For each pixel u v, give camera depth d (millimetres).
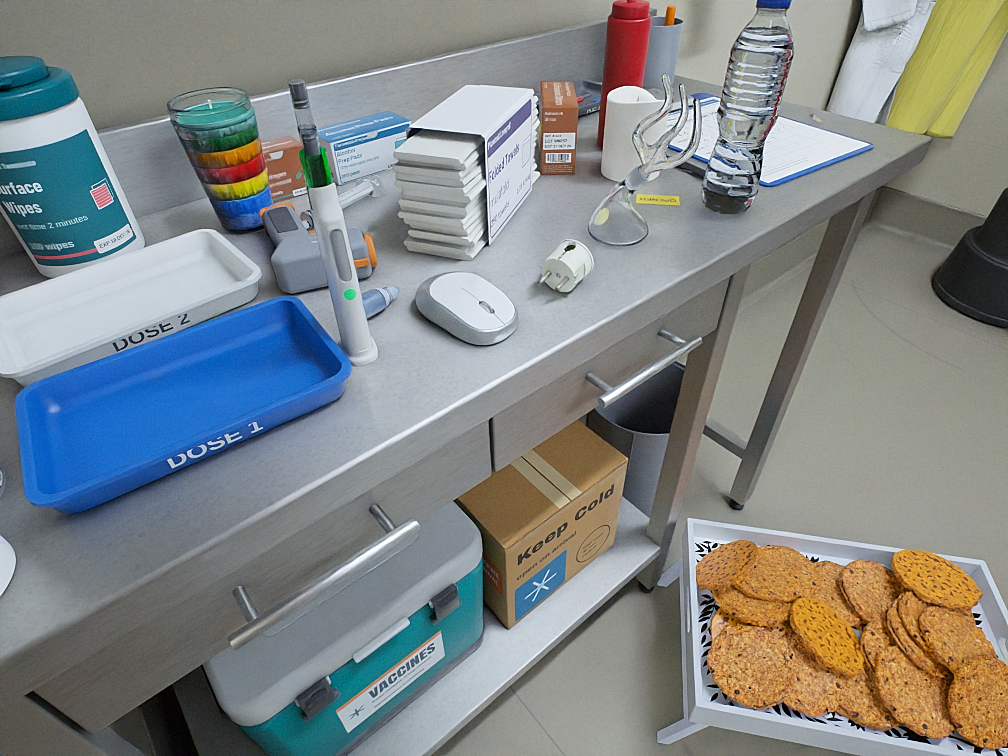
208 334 500
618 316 544
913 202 2340
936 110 1921
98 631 349
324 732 801
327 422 447
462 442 551
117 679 427
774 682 913
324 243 429
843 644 962
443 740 911
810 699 915
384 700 870
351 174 777
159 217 718
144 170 699
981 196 2164
